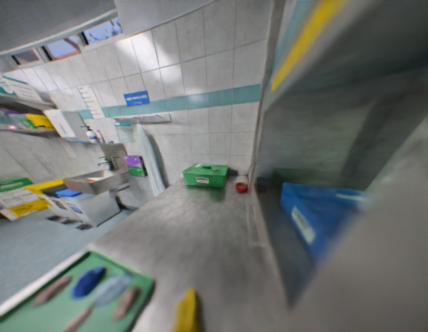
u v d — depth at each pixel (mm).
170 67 714
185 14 592
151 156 1002
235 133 759
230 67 621
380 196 61
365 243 67
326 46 112
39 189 1343
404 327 55
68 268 283
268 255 231
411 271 52
